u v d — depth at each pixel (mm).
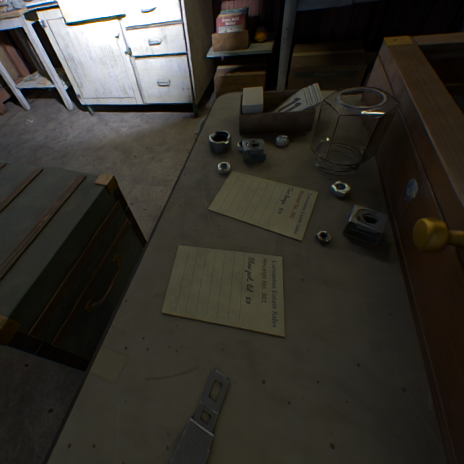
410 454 180
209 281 288
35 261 643
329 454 187
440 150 226
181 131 1831
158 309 280
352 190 337
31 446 802
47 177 877
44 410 860
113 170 1673
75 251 715
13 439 823
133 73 1779
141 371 243
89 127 2126
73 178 846
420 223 192
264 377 223
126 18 1519
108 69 1829
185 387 229
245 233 323
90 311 811
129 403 229
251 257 298
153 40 1564
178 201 381
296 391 213
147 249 334
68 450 215
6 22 1936
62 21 1673
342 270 271
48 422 835
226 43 1711
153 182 1522
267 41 1720
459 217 190
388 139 328
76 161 1824
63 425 227
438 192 218
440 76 389
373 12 1640
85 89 2036
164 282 299
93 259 798
